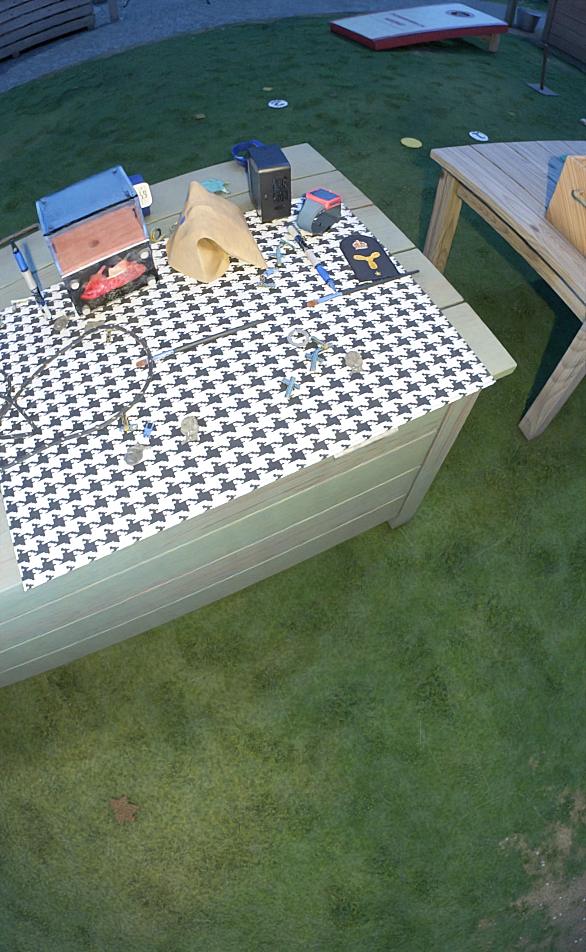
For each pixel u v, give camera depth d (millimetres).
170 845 816
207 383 577
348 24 2557
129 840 815
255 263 639
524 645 997
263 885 780
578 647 987
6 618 596
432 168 1749
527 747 897
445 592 1054
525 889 740
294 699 962
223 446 542
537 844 790
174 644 1009
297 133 1862
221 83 2170
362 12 3077
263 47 2486
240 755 910
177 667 988
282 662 996
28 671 846
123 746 910
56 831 809
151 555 639
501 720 928
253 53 2424
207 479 526
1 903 696
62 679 959
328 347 591
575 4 2519
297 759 894
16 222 1650
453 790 867
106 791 863
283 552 895
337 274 653
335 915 732
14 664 775
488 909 726
